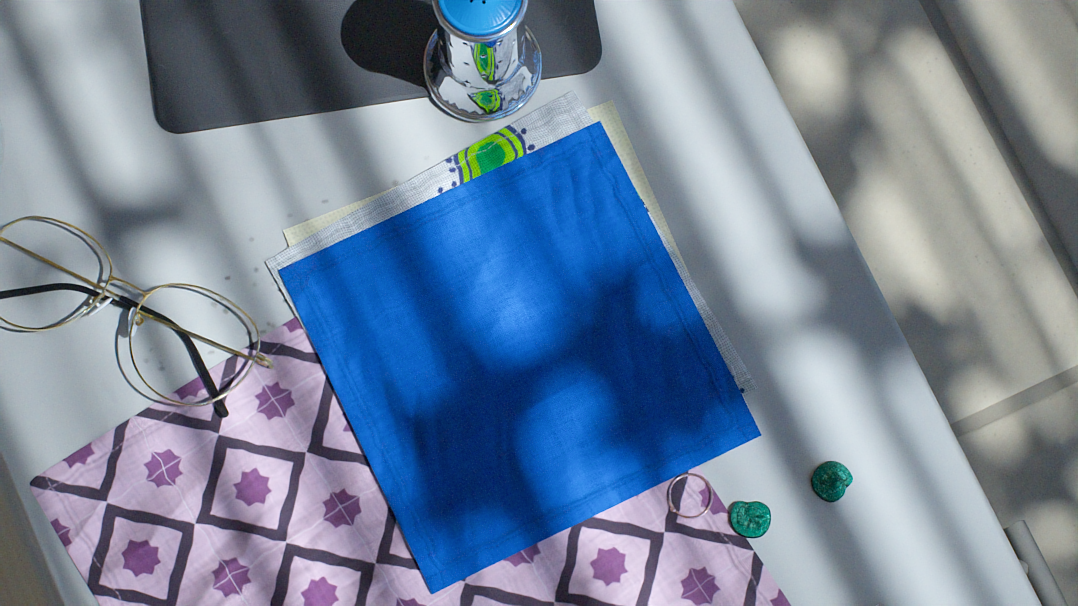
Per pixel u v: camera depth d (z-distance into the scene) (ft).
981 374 6.696
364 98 3.895
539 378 3.774
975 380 6.692
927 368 6.700
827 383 3.788
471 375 3.775
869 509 3.739
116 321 3.814
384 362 3.781
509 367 3.778
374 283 3.812
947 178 6.834
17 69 3.918
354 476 3.748
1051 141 6.861
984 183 6.831
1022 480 6.622
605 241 3.831
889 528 3.732
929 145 6.858
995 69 6.915
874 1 6.964
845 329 3.809
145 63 3.920
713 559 3.715
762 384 3.788
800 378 3.790
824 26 6.945
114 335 3.809
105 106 3.902
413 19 3.928
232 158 3.880
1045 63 6.919
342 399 3.767
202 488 3.744
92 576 3.711
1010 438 6.651
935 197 6.821
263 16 3.929
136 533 3.727
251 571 3.712
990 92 6.898
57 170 3.876
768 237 3.846
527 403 3.764
